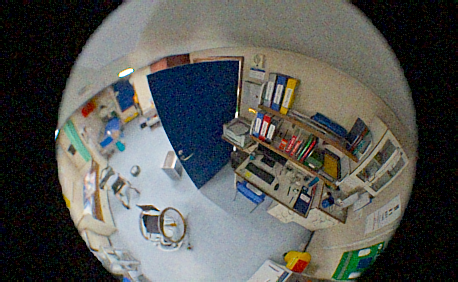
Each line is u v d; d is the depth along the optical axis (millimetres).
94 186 603
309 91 846
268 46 756
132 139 2711
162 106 732
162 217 1006
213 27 303
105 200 941
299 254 799
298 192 1209
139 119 3459
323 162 853
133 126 3262
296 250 1055
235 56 1100
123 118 3154
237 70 1195
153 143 2668
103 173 1373
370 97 386
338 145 670
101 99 1752
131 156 2213
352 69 298
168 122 854
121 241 604
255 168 1455
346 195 932
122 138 2656
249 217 1587
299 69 784
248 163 1520
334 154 941
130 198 1412
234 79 1250
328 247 613
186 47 813
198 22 219
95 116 1521
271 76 799
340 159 908
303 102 952
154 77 547
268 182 1306
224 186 2001
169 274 569
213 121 1363
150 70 2119
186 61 1573
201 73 858
